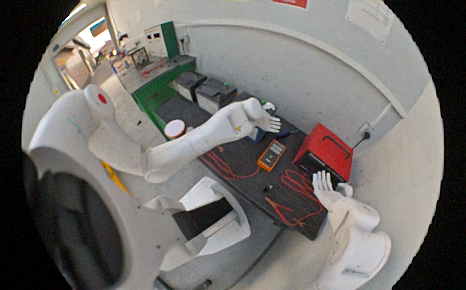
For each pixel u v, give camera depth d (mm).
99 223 60
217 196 754
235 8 421
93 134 134
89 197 64
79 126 72
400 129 207
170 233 209
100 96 135
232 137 354
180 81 814
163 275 705
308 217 535
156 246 126
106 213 80
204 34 704
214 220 532
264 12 374
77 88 2261
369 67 238
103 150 167
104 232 59
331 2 134
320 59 411
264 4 330
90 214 54
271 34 470
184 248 213
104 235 57
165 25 666
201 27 656
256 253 898
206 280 691
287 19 347
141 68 937
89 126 110
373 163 379
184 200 804
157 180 342
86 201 59
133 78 838
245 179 649
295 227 514
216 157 710
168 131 755
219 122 330
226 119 328
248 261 857
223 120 328
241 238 686
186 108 913
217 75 1006
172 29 751
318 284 88
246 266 829
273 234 988
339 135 615
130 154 236
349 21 155
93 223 52
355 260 63
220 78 1013
